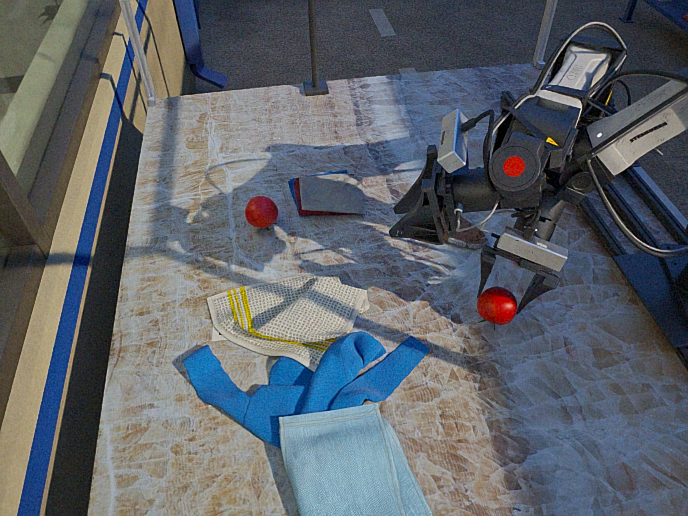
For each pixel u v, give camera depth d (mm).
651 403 790
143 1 1933
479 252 1007
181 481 722
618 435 757
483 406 792
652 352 850
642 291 903
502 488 710
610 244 990
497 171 618
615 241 994
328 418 764
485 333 882
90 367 1018
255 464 738
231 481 722
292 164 1198
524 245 727
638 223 1030
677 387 807
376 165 1191
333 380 800
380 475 712
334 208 1068
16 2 2795
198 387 817
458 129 656
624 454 737
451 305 922
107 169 1283
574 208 1087
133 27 1244
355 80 1449
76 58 1388
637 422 770
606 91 824
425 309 917
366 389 802
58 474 825
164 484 719
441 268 981
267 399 792
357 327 894
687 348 834
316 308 887
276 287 943
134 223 1074
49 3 2830
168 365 848
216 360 843
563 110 695
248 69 3266
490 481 717
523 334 879
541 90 713
